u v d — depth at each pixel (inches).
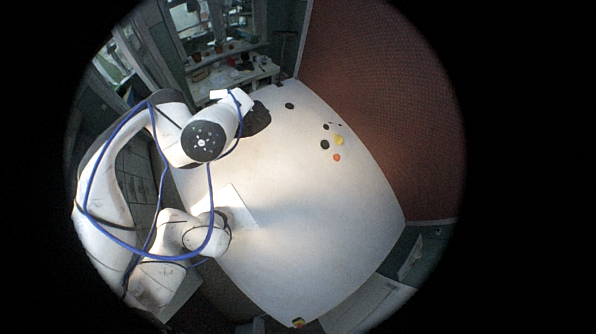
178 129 7.47
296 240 23.45
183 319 13.39
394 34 6.68
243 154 30.05
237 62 52.35
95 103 18.21
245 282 19.55
